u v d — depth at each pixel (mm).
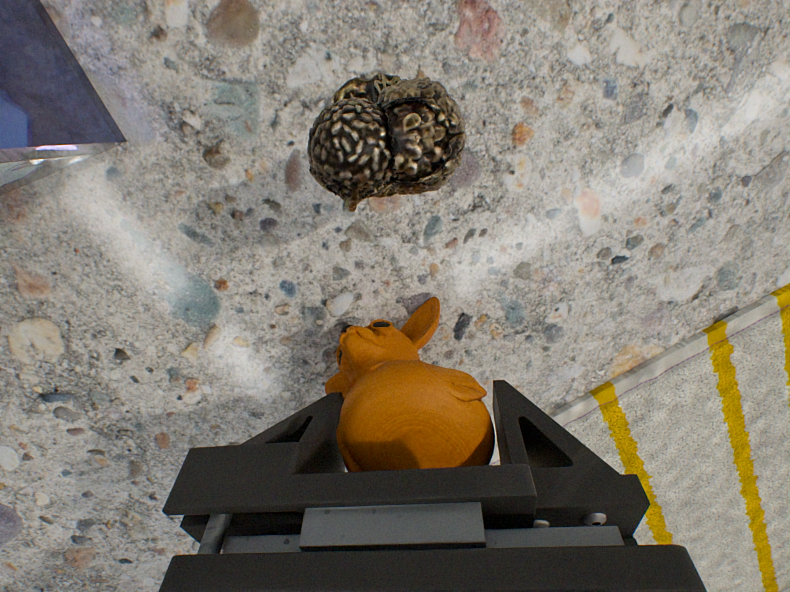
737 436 230
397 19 130
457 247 164
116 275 150
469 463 128
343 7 127
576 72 144
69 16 118
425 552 80
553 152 154
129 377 167
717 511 256
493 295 176
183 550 210
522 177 156
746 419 225
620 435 216
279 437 124
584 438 213
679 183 167
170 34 123
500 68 140
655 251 178
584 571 73
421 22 131
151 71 127
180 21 123
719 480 244
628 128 155
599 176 161
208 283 156
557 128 151
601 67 145
